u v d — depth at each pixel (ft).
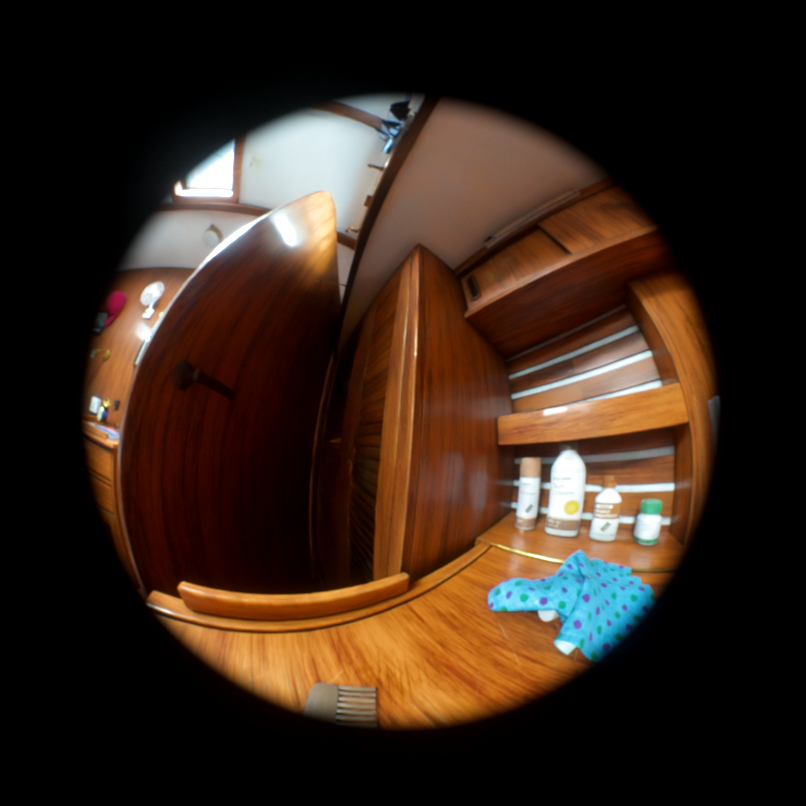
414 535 0.544
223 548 0.459
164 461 0.235
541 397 1.100
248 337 0.766
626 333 0.388
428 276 0.917
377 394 0.992
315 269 1.349
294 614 0.176
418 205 0.660
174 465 0.288
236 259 0.395
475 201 0.538
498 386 1.205
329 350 2.842
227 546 0.500
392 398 0.788
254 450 1.001
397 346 0.861
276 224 0.494
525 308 0.815
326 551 1.605
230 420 0.722
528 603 0.178
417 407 0.648
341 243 1.719
